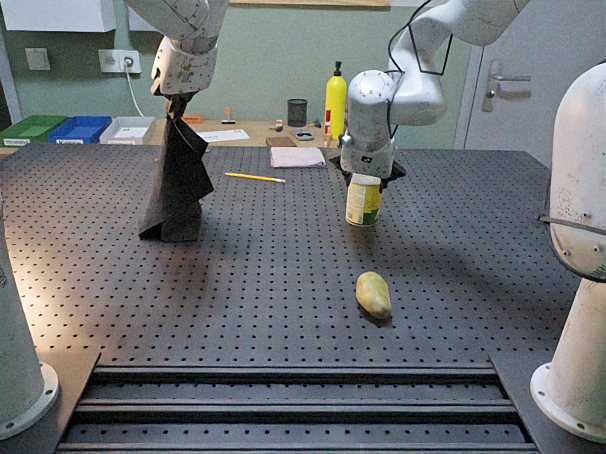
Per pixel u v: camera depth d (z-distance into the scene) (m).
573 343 0.570
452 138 2.103
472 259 0.980
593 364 0.552
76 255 0.960
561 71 1.976
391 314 0.817
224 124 1.979
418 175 1.379
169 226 1.029
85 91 1.975
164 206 0.980
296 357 0.721
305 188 1.279
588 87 0.434
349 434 0.604
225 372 0.665
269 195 1.234
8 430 0.556
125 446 0.559
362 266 0.948
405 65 0.776
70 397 0.612
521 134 2.096
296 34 1.893
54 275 0.896
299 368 0.678
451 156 1.528
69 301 0.829
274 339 0.755
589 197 0.443
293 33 1.891
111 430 0.601
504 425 0.622
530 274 0.936
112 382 0.670
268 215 1.134
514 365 0.680
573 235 0.464
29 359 0.572
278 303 0.837
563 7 1.865
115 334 0.757
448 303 0.848
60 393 0.618
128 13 1.772
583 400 0.574
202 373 0.664
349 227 1.090
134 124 1.897
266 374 0.667
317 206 1.183
